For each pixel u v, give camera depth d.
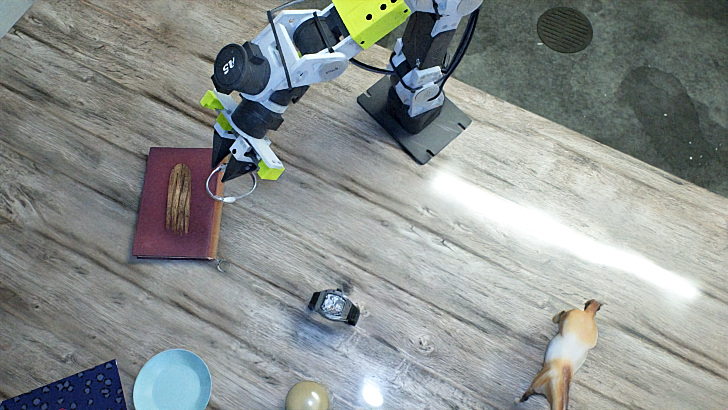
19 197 0.967
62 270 0.924
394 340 0.888
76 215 0.957
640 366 0.876
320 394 0.732
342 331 0.892
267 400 0.856
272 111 0.754
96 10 1.104
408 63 0.869
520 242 0.945
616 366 0.876
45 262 0.928
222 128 0.777
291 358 0.877
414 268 0.928
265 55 0.713
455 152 1.002
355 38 0.689
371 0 0.681
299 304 0.906
